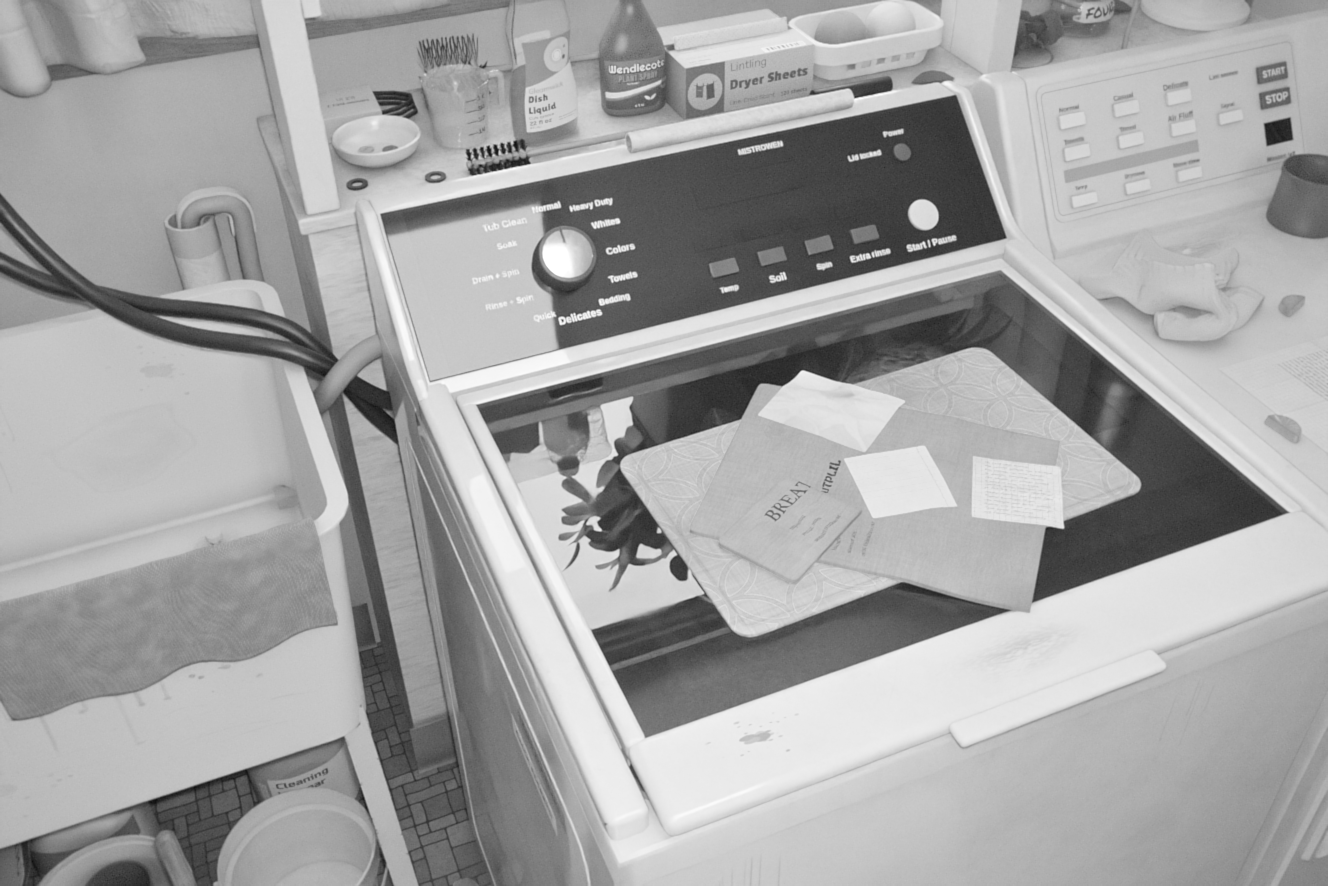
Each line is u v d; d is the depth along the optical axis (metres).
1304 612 1.039
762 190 1.350
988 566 1.030
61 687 1.203
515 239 1.272
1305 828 1.319
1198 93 1.510
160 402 1.608
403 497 1.714
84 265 1.650
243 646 1.250
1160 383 1.222
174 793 2.010
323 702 1.393
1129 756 1.077
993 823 1.050
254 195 1.685
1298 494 1.100
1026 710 0.925
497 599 1.059
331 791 1.825
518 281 1.265
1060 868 1.155
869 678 0.947
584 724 0.918
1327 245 1.485
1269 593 1.009
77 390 1.557
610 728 0.924
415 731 1.980
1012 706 0.928
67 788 1.320
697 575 1.030
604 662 0.963
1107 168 1.478
